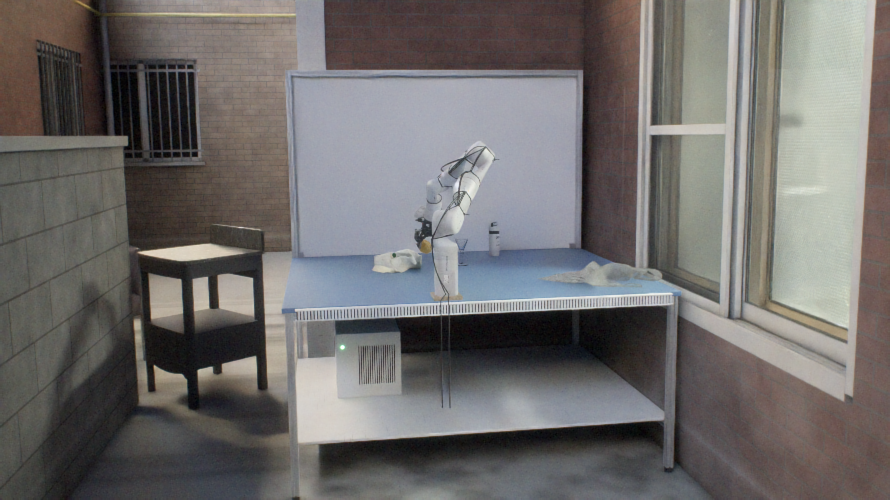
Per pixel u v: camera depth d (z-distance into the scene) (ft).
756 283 9.974
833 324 8.654
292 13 31.494
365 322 12.627
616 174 13.447
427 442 12.225
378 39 14.475
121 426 13.060
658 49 11.975
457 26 14.631
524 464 11.370
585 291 10.744
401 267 12.441
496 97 14.255
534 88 14.338
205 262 13.693
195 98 31.647
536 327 15.582
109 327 12.574
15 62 22.655
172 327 14.140
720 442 10.024
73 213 11.015
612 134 13.583
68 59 27.092
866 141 7.115
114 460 11.685
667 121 12.331
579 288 10.956
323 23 14.313
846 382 7.498
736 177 9.760
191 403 13.779
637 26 12.333
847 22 8.330
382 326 12.349
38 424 9.521
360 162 14.040
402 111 14.036
